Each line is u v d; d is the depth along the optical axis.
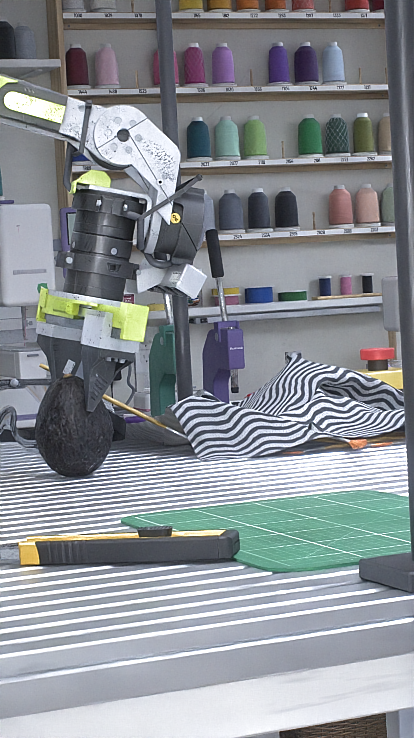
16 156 4.190
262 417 1.763
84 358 1.613
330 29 4.489
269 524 1.272
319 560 1.110
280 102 4.443
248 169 4.403
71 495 1.523
